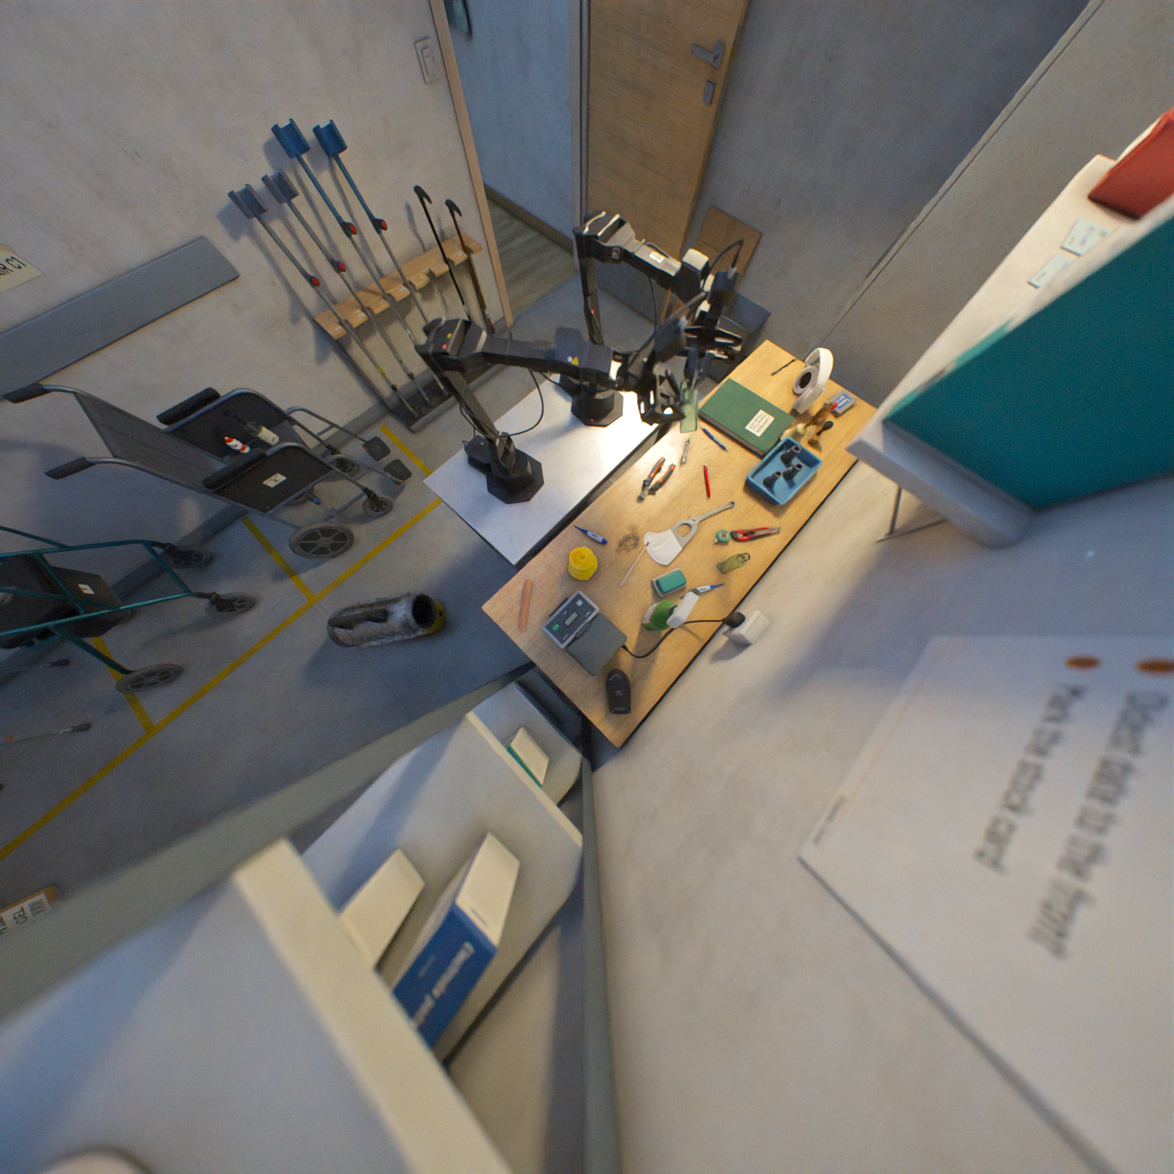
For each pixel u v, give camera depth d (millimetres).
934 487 324
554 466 936
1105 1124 109
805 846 253
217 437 1326
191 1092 139
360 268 1457
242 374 1413
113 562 1541
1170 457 234
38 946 109
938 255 763
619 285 2276
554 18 1585
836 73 1157
